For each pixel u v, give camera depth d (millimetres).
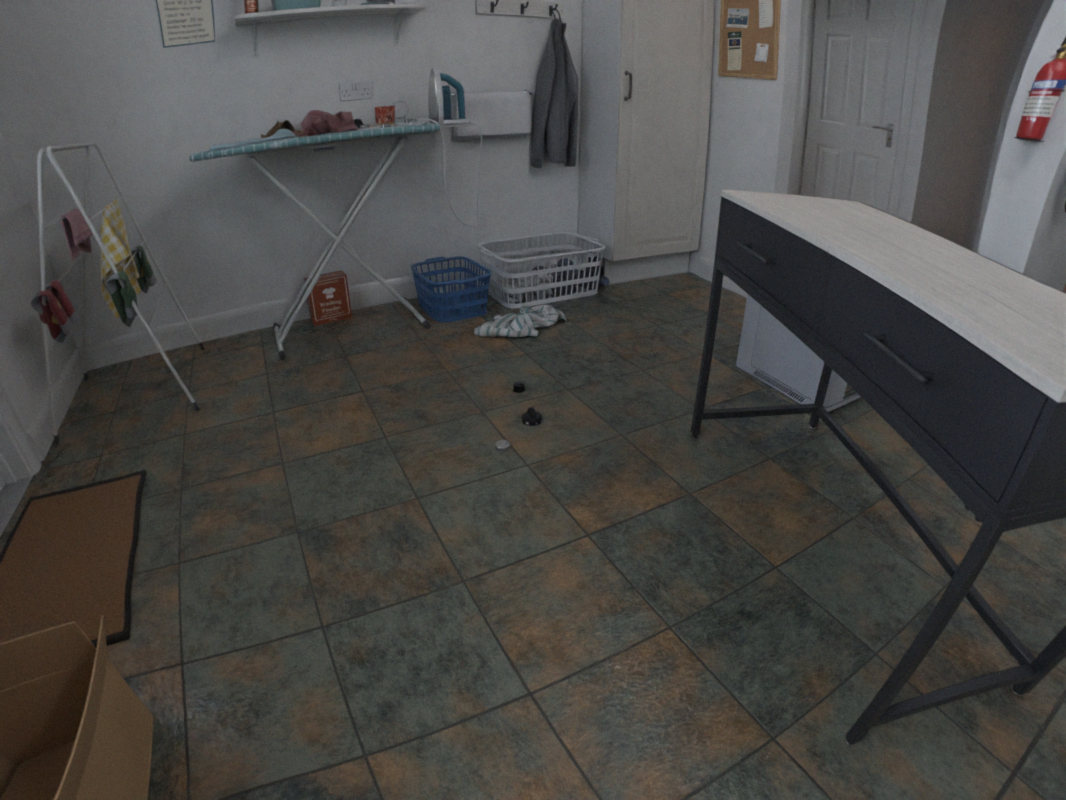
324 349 2324
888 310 789
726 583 1233
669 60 2546
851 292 888
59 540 1225
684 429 1807
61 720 760
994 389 571
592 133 2800
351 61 2212
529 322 2518
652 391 2026
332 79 2211
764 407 1750
